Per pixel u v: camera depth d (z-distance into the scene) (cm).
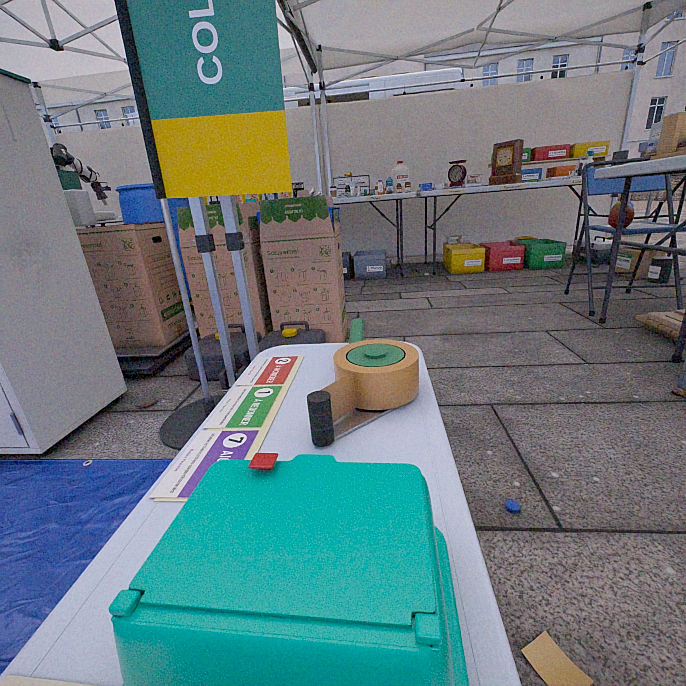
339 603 14.9
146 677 15.4
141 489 94.6
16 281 103.1
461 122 363.1
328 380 51.3
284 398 47.4
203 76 88.7
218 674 14.7
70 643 21.3
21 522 87.3
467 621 20.8
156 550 18.0
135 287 163.8
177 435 115.9
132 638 15.0
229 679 14.7
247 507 20.2
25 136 107.4
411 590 15.2
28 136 108.4
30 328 106.7
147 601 15.6
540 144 363.4
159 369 168.7
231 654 14.4
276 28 84.0
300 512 19.5
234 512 19.9
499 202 386.0
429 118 364.5
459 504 28.8
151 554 17.8
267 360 59.4
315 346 64.4
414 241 407.9
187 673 14.9
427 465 33.4
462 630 20.4
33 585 71.5
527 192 379.4
